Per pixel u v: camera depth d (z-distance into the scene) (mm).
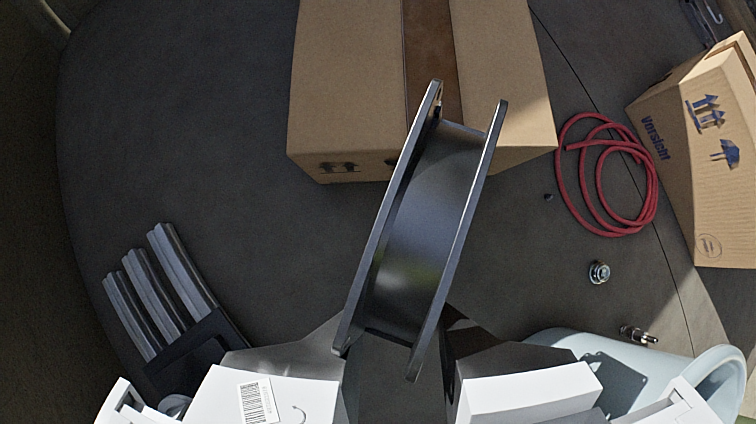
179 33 328
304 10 224
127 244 277
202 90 333
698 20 640
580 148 468
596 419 62
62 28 198
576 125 472
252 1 364
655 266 485
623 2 575
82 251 244
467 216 81
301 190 355
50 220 190
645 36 575
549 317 415
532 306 411
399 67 238
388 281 82
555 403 61
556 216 439
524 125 260
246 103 348
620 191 480
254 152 345
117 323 251
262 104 354
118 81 291
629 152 488
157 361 239
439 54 247
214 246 316
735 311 568
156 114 310
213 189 325
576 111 477
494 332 392
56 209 213
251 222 333
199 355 249
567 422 62
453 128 110
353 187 372
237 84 348
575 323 425
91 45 268
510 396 63
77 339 164
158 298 261
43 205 176
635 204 487
